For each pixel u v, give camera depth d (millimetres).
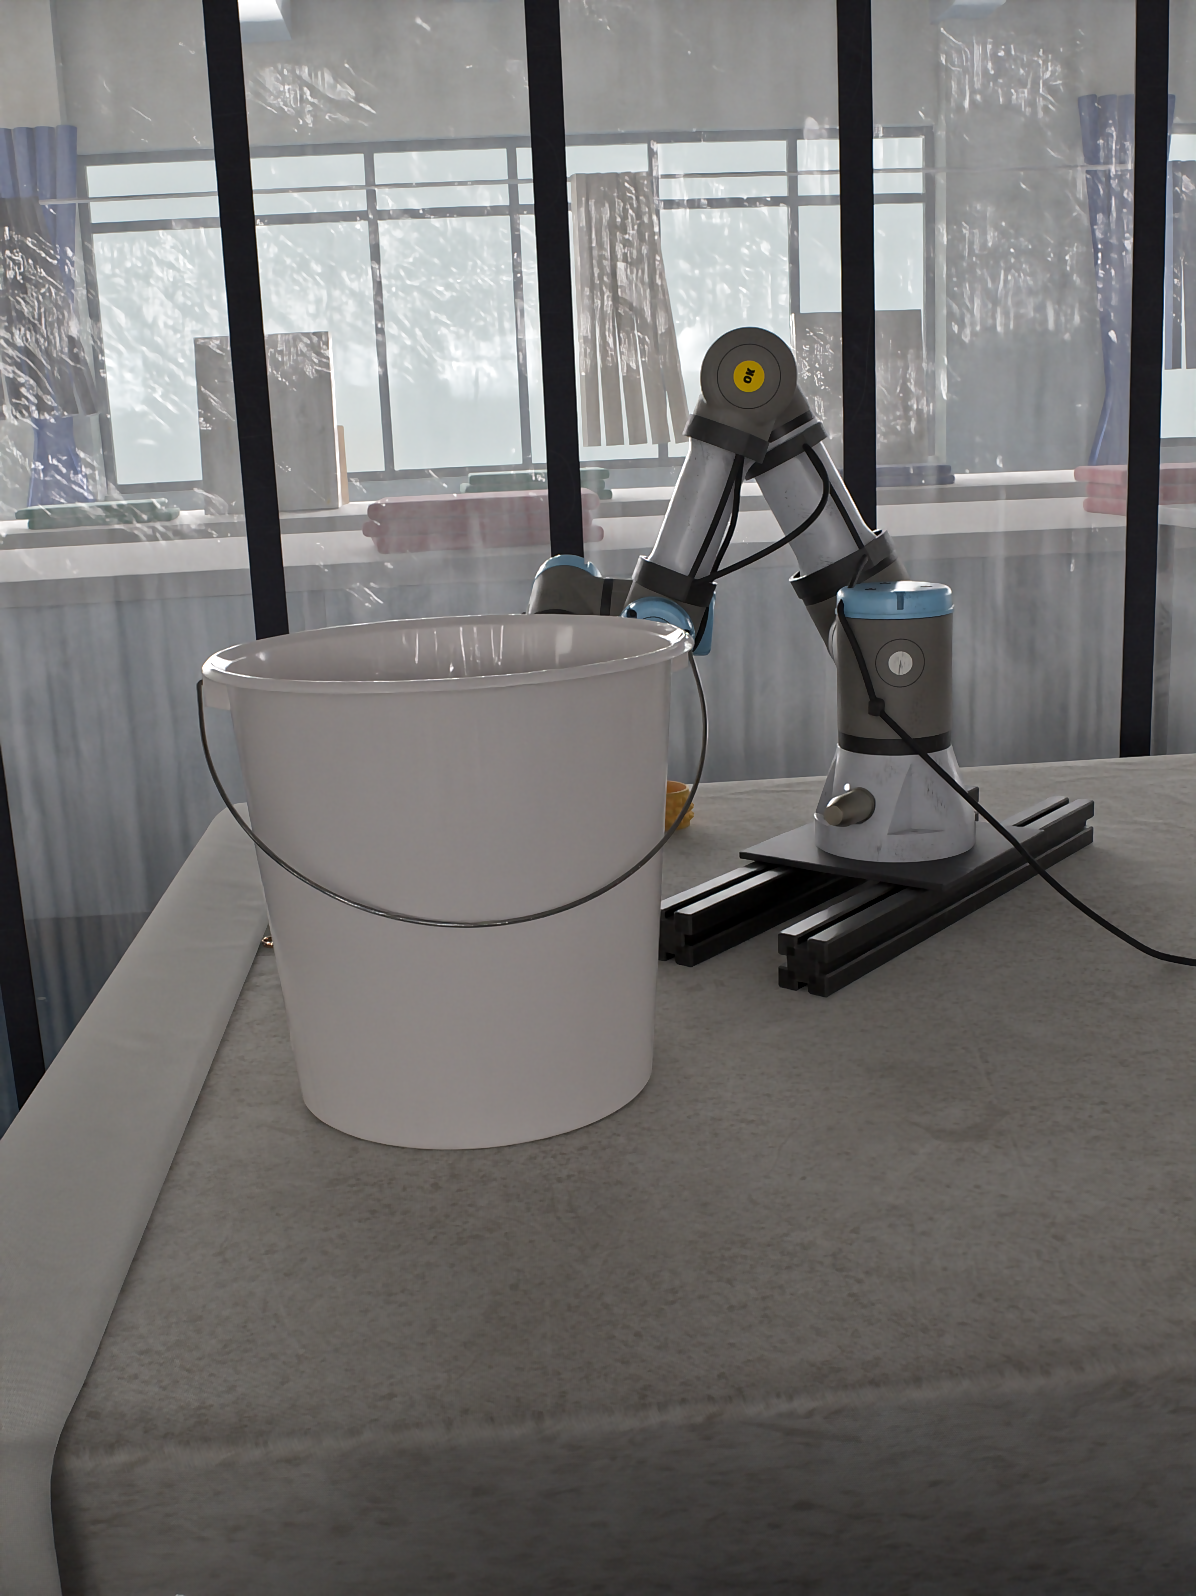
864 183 1910
